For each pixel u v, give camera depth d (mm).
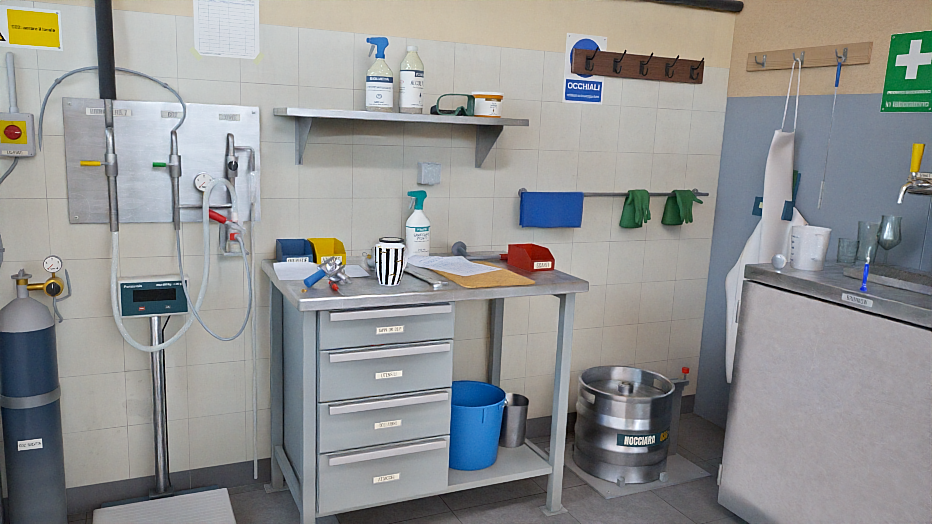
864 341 2143
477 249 3012
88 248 2403
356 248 2791
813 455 2321
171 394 2602
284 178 2628
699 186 3449
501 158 2981
